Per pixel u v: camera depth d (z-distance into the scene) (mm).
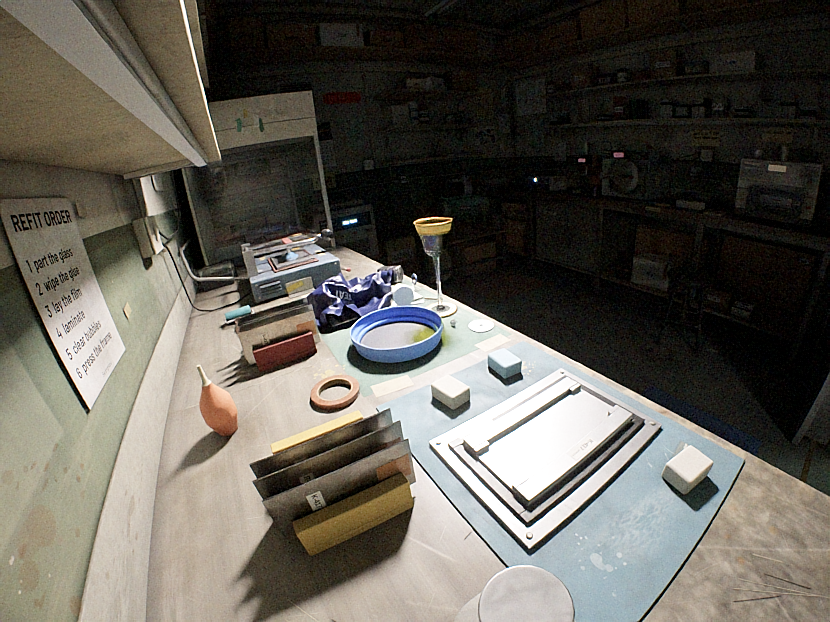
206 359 669
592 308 2405
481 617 136
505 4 2469
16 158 210
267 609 232
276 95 1143
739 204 1587
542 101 3069
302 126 1238
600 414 400
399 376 561
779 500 242
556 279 3009
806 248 1547
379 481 321
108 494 250
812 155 1360
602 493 310
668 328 2007
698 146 1993
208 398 420
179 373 622
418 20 2586
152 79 152
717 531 239
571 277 3022
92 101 170
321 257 1069
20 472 156
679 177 2193
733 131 1739
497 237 3699
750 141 1665
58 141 218
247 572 264
